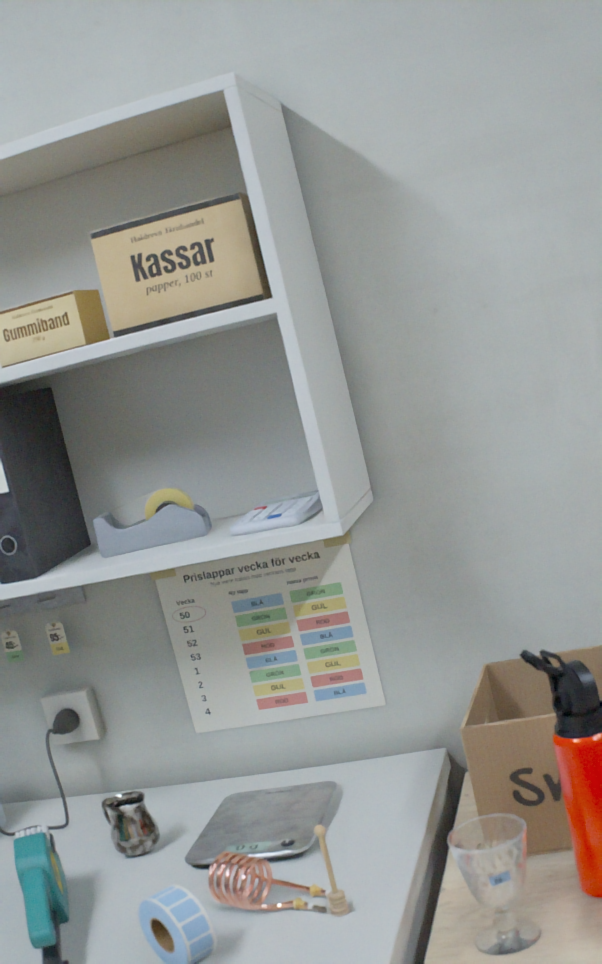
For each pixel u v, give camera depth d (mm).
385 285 1592
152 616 1749
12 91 1654
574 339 1551
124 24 1602
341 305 1609
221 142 1597
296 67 1564
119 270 1440
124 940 1291
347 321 1611
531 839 1355
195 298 1430
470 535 1627
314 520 1467
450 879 1352
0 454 1506
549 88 1498
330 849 1426
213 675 1742
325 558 1674
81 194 1652
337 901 1241
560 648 1627
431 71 1527
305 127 1576
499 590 1631
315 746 1730
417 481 1629
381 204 1573
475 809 1536
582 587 1606
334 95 1560
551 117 1505
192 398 1670
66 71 1632
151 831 1530
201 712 1757
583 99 1491
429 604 1656
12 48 1643
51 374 1693
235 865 1303
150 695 1773
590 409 1562
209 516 1601
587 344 1548
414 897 1287
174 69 1599
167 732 1778
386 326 1601
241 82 1372
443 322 1584
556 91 1497
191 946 1168
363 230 1585
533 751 1334
